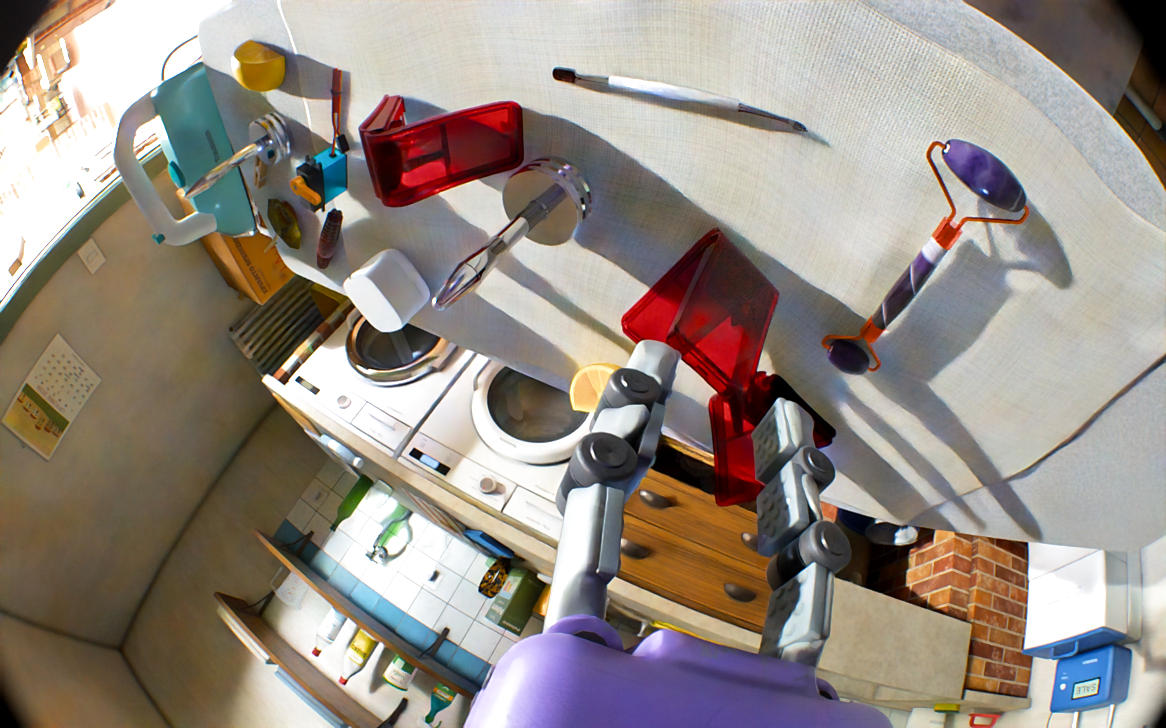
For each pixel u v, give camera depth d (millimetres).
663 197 207
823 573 75
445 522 1404
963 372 186
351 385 1398
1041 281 123
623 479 80
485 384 1378
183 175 315
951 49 85
